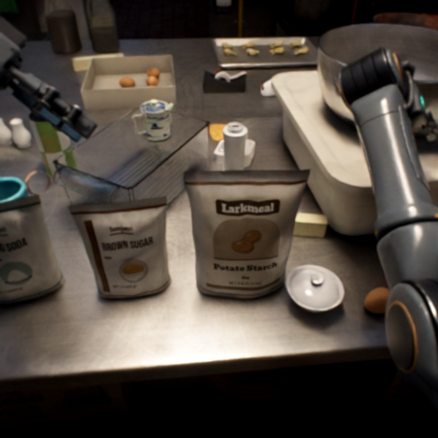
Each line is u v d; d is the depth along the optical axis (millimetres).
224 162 923
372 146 432
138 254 655
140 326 678
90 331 669
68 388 1037
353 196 746
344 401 1241
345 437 1161
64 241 833
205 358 634
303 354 644
